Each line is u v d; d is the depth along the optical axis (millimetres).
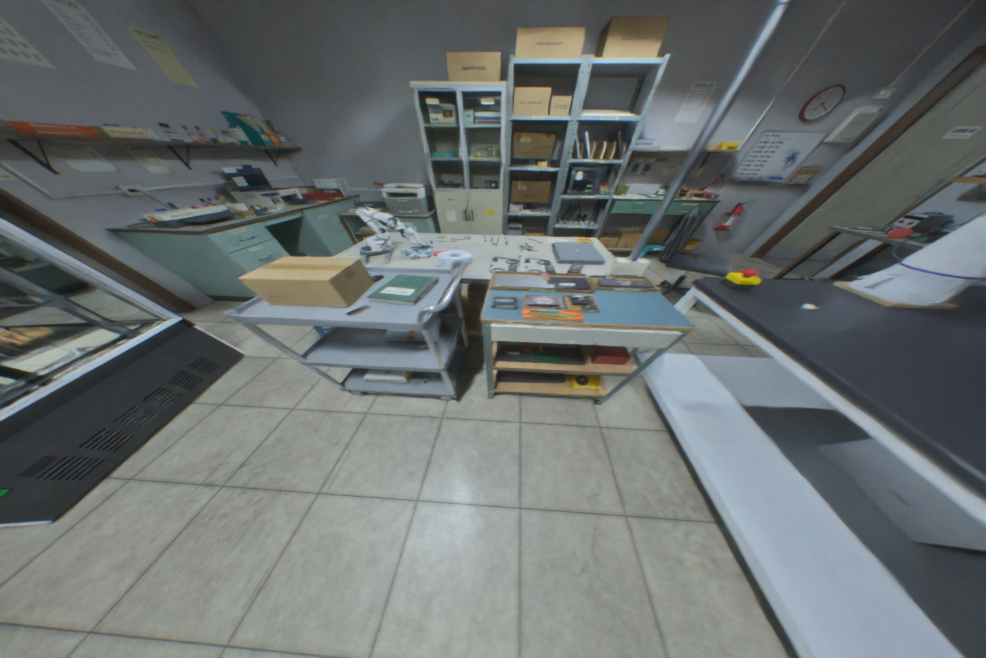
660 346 709
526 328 673
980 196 1591
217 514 829
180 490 886
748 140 2227
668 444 1051
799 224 2696
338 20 1786
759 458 819
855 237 2735
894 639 511
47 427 795
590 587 698
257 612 653
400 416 1149
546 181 2621
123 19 1473
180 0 1705
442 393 1089
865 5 1603
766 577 592
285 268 684
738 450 841
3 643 607
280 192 2113
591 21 1722
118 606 658
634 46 1615
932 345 573
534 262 1138
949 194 1706
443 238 1455
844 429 912
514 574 718
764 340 637
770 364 1199
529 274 911
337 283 663
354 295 741
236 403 1198
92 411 887
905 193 2339
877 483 711
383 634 625
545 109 1925
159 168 1667
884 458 702
